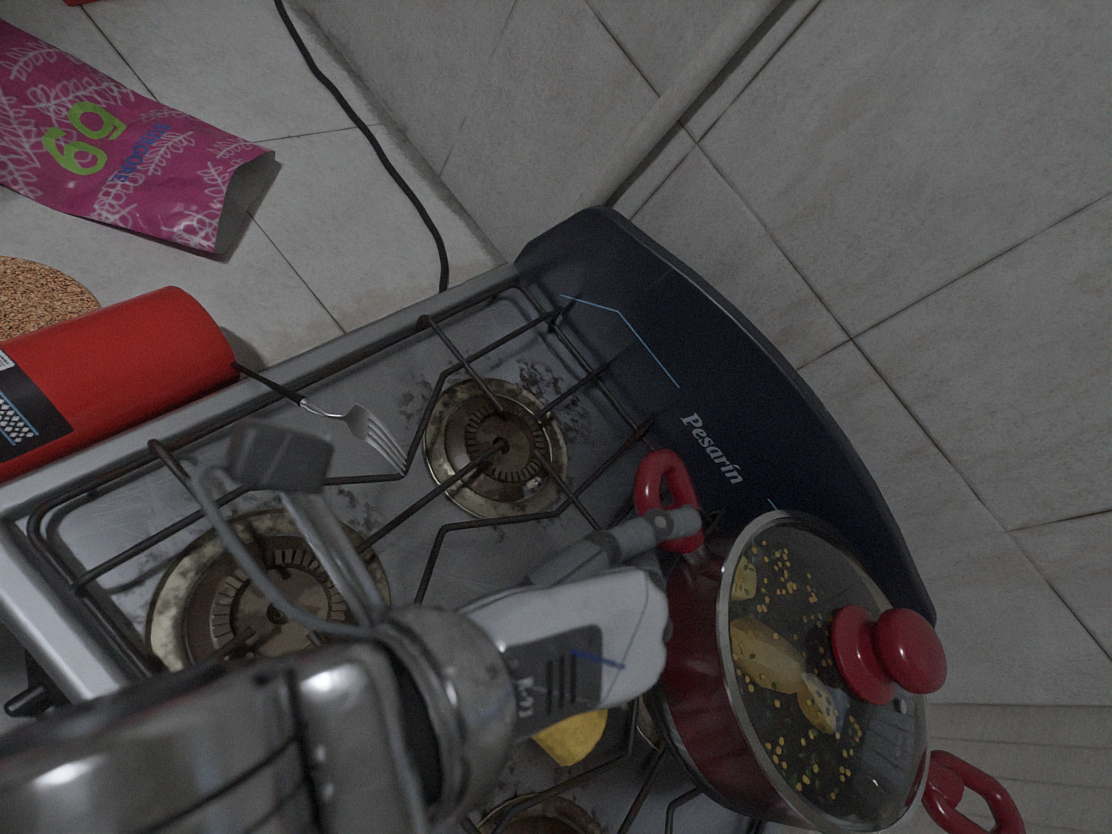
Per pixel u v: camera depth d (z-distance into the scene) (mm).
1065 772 1261
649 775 365
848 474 426
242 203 467
